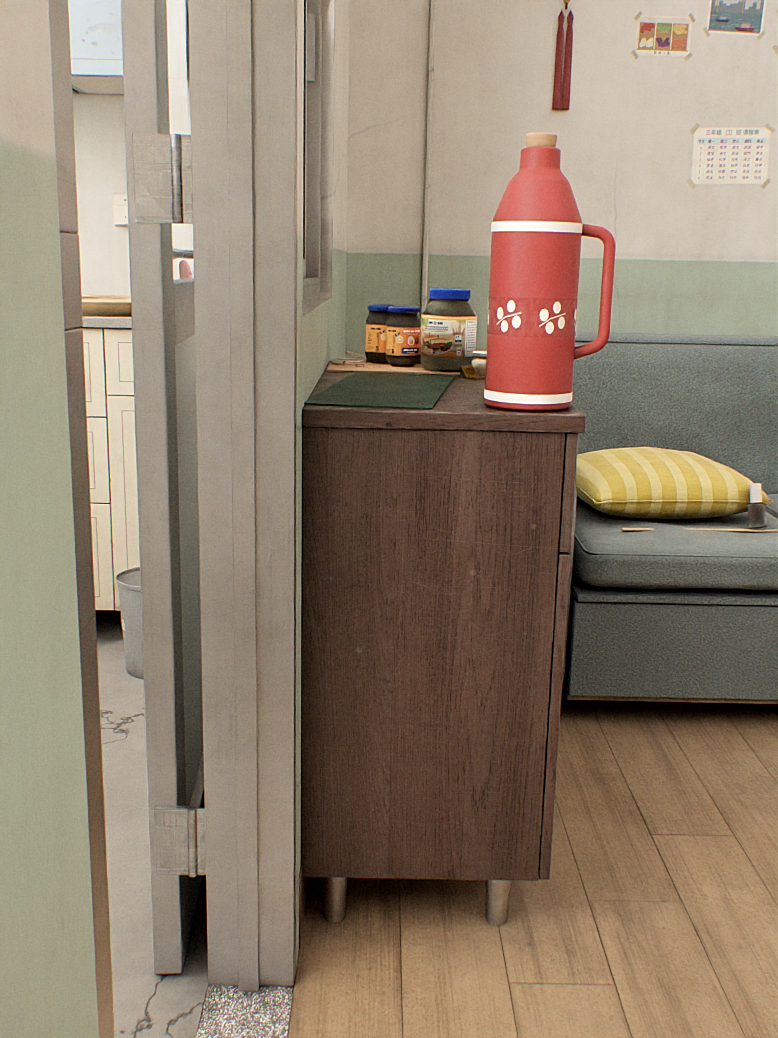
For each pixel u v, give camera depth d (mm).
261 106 1216
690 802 2030
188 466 1650
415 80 2860
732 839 1901
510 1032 1408
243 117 1208
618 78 2860
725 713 2444
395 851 1568
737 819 1971
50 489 343
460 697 1511
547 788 1546
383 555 1461
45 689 342
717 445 2884
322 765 1535
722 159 2909
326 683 1505
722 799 2044
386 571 1467
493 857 1571
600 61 2850
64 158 352
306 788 1543
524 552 1461
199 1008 1441
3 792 305
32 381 323
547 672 1502
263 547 1339
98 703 409
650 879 1770
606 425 2873
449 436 1423
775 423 2871
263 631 1365
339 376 1823
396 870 1575
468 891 1724
